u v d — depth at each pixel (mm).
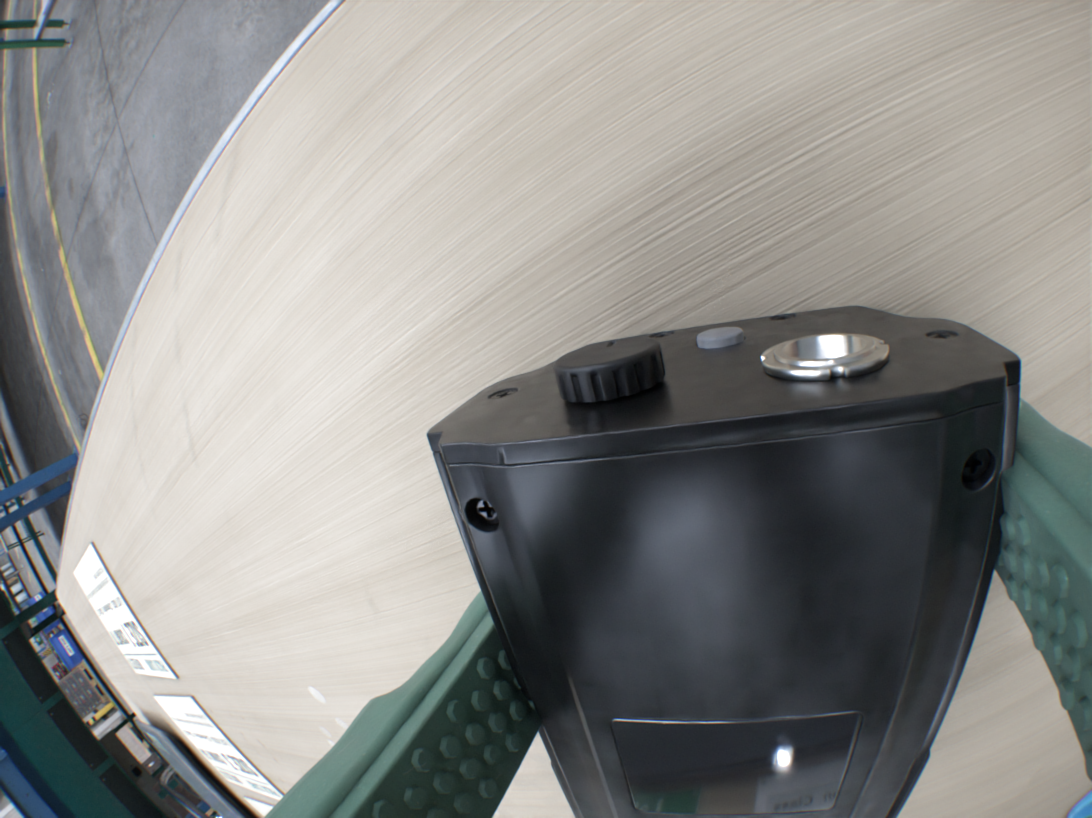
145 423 151
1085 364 52
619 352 50
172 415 141
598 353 52
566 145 76
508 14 70
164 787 858
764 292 73
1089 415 54
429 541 113
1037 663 68
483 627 68
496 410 57
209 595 174
